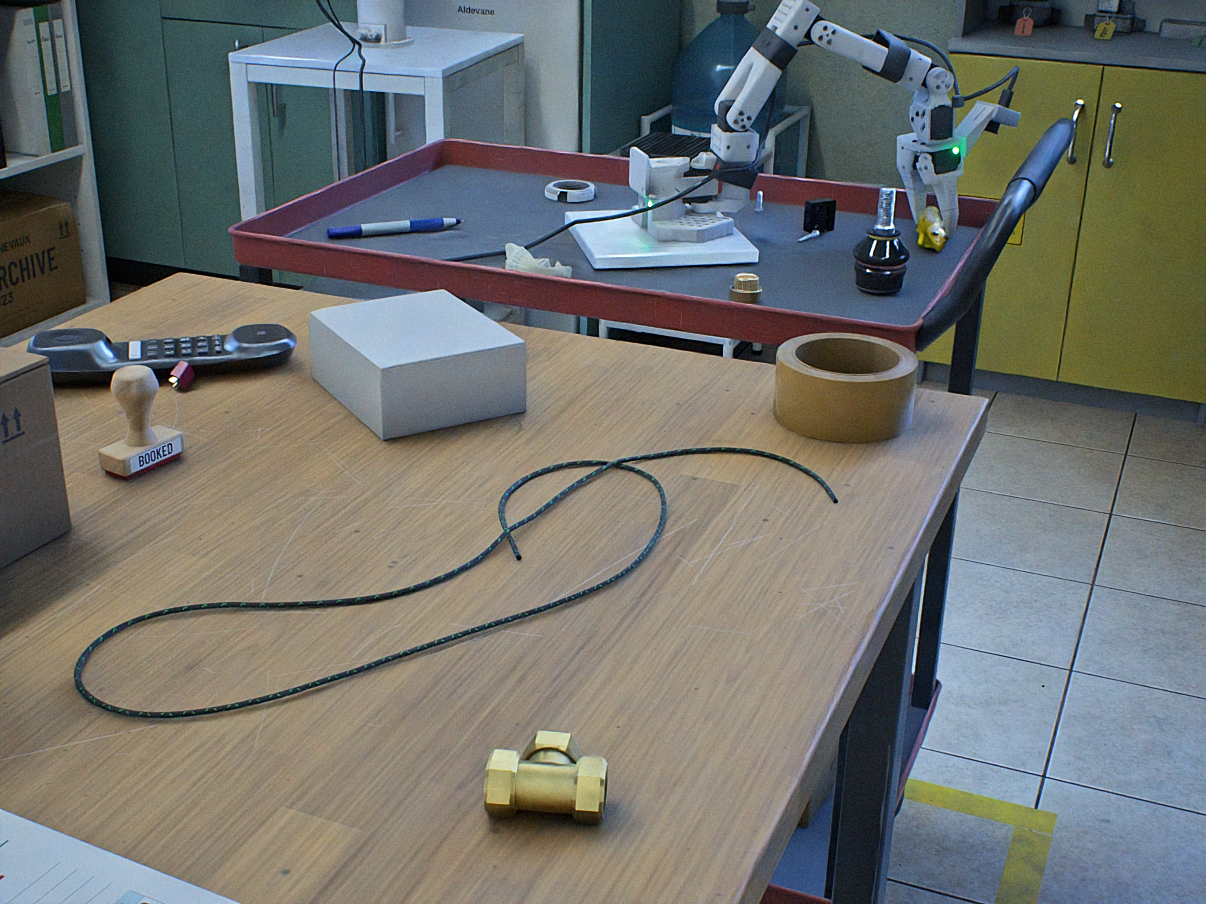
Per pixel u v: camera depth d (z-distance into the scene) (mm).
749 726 767
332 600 868
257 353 1184
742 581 904
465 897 647
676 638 843
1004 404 3367
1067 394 3373
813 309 1421
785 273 1521
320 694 787
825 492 1018
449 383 1092
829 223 1654
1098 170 3123
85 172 3522
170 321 1305
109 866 650
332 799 707
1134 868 1939
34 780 716
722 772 731
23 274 3403
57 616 853
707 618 864
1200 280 3126
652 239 1567
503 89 3246
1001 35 3222
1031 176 1320
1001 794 2076
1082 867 1939
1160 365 3222
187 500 990
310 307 1345
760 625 858
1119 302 3206
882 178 3687
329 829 687
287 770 727
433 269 1445
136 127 3746
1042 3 3290
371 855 671
